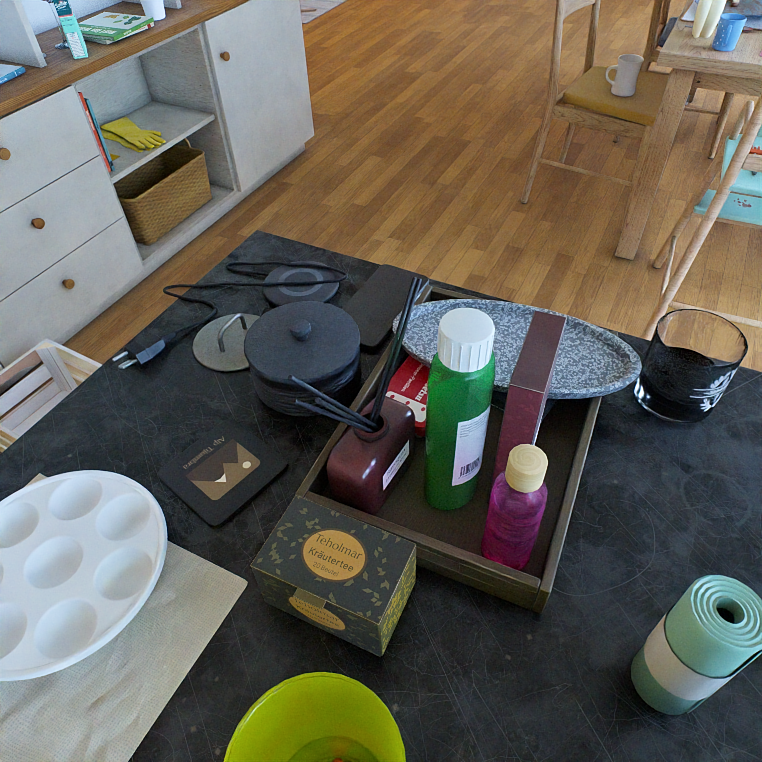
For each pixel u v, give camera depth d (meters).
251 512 0.562
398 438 0.527
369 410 0.527
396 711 0.443
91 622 0.484
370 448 0.508
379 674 0.461
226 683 0.460
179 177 2.302
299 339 0.625
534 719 0.437
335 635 0.481
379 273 0.795
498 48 3.929
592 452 0.599
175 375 0.688
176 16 2.045
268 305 0.770
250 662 0.470
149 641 0.482
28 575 0.502
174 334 0.723
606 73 2.209
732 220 1.984
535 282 2.233
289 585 0.447
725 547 0.526
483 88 3.486
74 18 1.721
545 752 0.423
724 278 2.220
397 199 2.664
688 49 1.764
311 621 0.483
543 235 2.442
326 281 0.781
